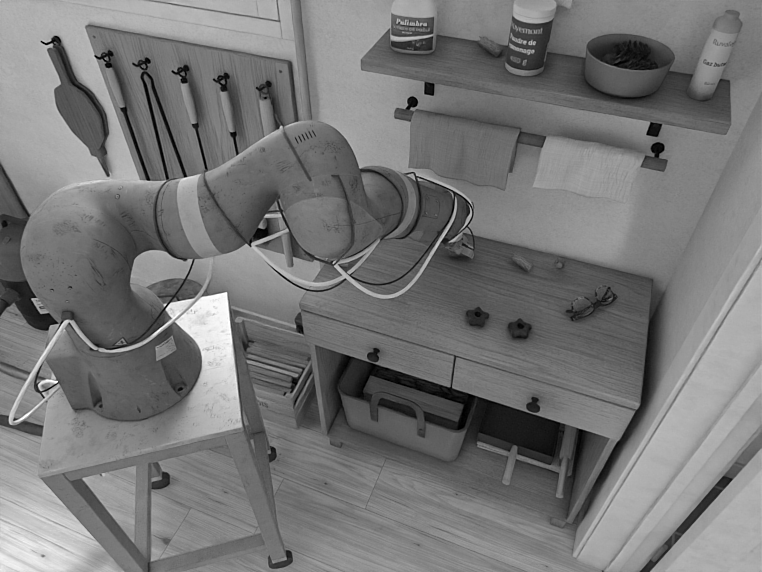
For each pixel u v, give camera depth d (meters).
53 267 0.905
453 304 1.437
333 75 1.459
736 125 1.190
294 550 1.762
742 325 0.964
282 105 1.555
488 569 1.721
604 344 1.348
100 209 0.960
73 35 1.688
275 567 1.711
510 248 1.576
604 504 1.489
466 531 1.798
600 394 1.262
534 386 1.327
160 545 1.774
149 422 1.172
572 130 1.326
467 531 1.798
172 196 0.926
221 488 1.898
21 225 2.166
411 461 1.843
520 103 1.328
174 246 0.943
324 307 1.432
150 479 1.724
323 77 1.474
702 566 1.412
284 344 2.168
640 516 1.454
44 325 2.309
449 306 1.432
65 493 1.164
